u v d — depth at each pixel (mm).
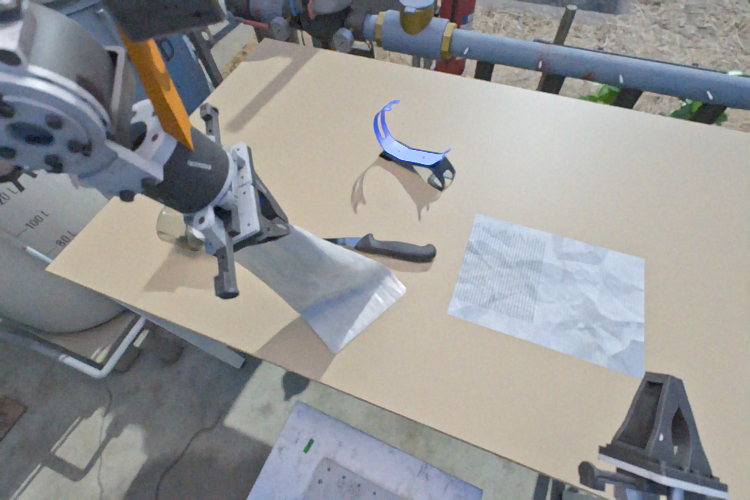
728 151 740
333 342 551
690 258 616
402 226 666
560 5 2575
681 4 2526
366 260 528
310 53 964
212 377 1314
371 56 2027
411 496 727
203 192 237
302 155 768
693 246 628
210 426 1230
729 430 482
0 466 1186
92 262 645
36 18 159
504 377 524
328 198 706
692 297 580
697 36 2313
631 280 598
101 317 1240
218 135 300
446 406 506
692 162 728
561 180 713
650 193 690
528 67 1074
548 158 744
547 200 688
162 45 1119
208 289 611
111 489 1144
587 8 2537
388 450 770
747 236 635
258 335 567
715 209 667
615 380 518
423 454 1170
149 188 201
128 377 1322
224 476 1154
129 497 1132
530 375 525
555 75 1071
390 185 718
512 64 1083
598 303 578
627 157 740
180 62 1201
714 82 946
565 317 568
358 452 770
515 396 511
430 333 561
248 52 2391
